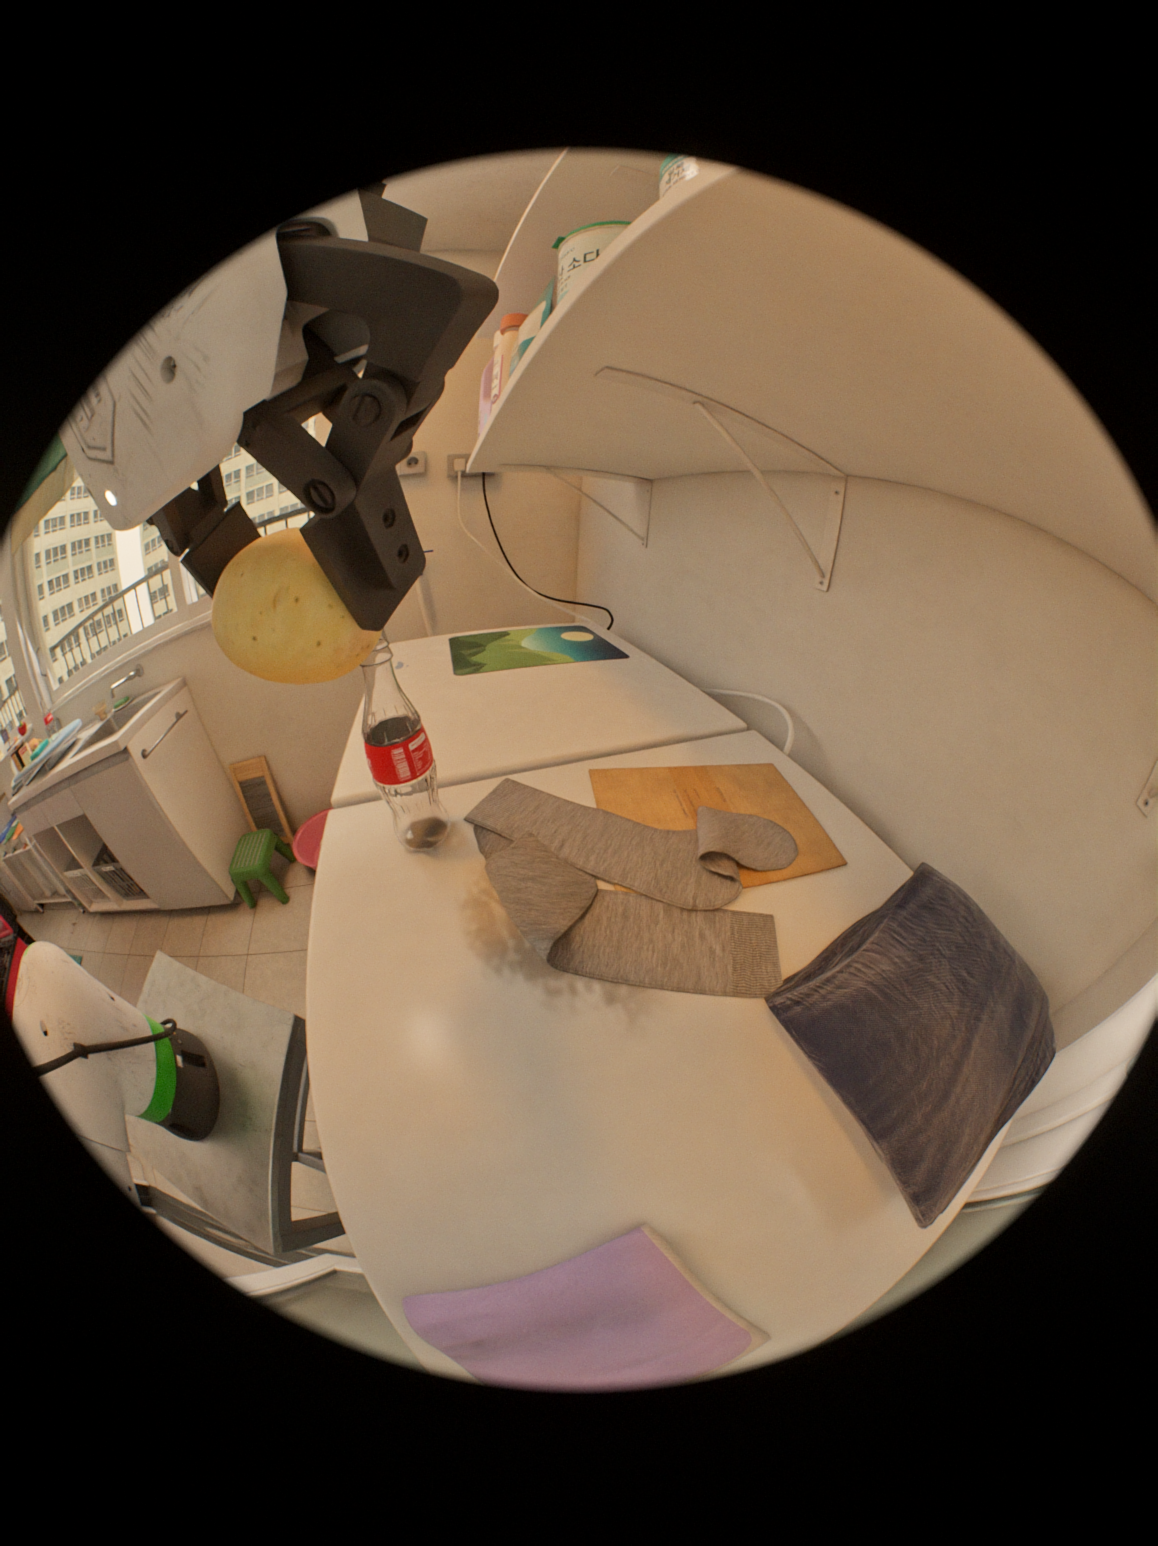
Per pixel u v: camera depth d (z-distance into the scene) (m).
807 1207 0.062
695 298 0.061
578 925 0.237
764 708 0.557
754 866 0.278
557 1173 0.104
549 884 0.240
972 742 0.236
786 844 0.300
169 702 0.652
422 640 0.770
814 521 0.356
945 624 0.238
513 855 0.250
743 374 0.135
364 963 0.195
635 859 0.285
